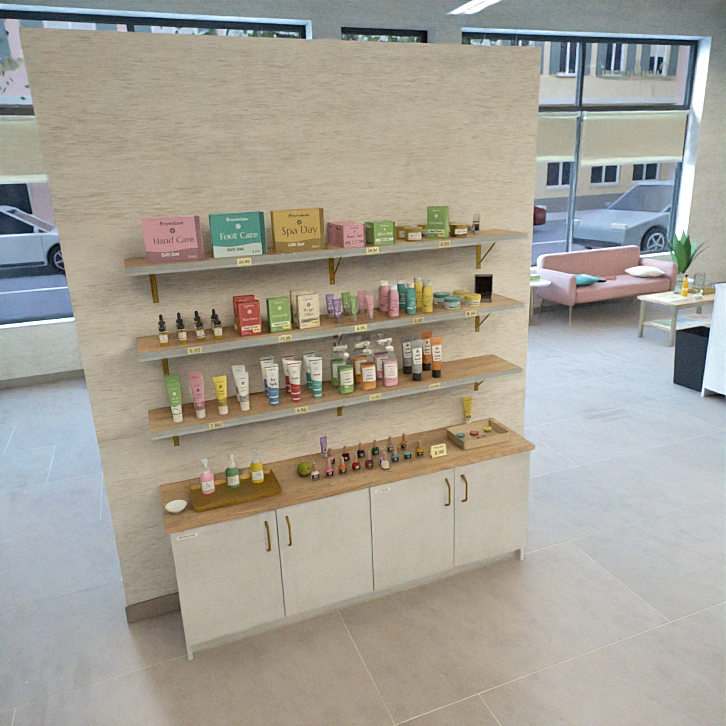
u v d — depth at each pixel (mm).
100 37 2031
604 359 5824
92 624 2629
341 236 2308
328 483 2461
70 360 5840
